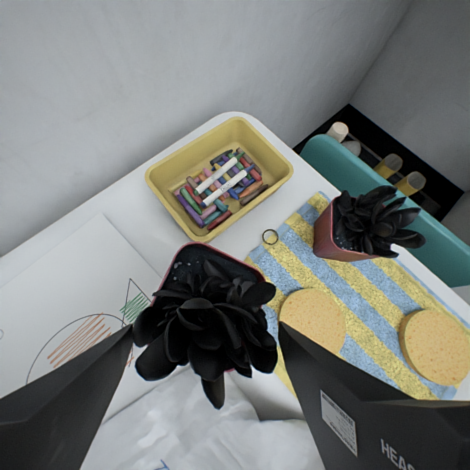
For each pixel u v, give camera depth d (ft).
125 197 1.011
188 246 0.479
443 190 2.950
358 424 0.210
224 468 0.644
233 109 1.360
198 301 0.314
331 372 0.249
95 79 0.720
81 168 0.923
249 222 1.008
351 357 0.843
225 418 0.662
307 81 1.776
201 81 1.029
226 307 0.362
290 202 1.053
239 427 0.637
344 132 1.076
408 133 2.840
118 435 0.719
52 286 0.867
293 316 0.846
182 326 0.333
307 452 0.653
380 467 0.188
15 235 0.936
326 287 0.922
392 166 2.500
